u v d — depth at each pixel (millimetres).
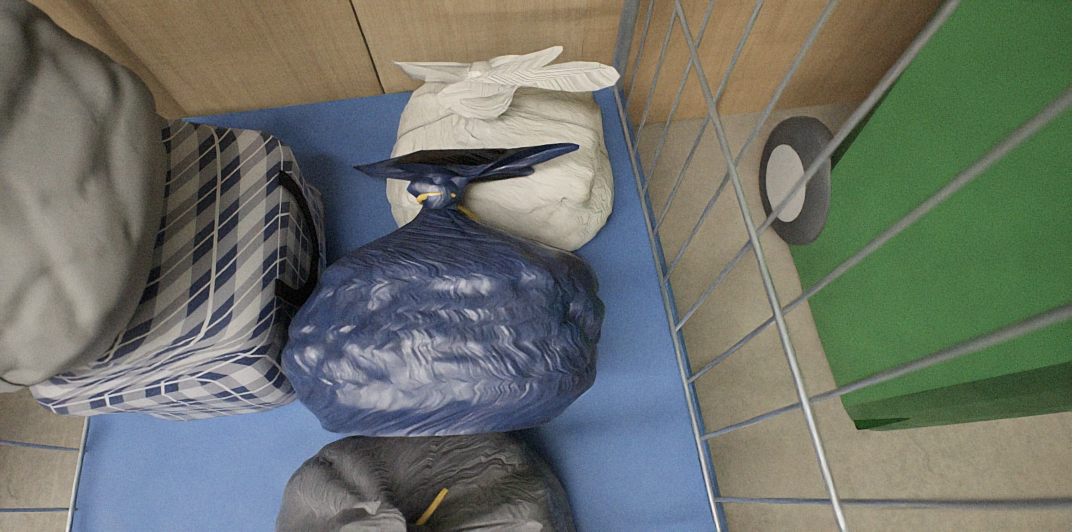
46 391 463
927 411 615
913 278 600
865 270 687
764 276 392
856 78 949
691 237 553
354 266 465
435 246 466
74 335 363
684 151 982
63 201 347
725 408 802
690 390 625
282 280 524
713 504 564
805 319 851
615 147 760
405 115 646
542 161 526
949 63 509
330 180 755
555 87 529
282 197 551
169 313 462
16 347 353
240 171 539
